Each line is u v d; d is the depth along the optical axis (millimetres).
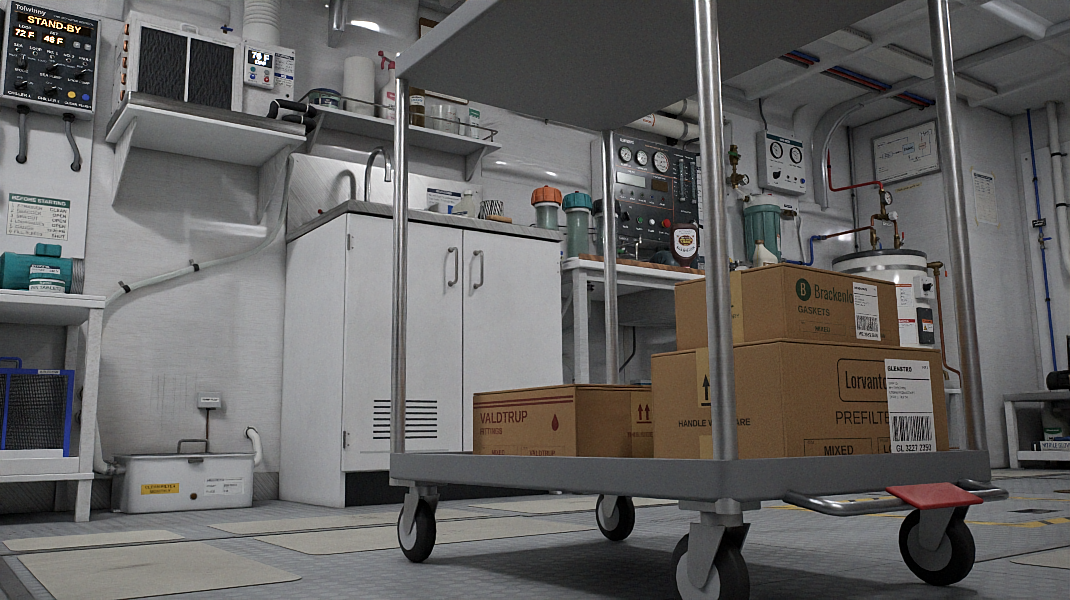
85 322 2661
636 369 3918
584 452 1239
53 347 2602
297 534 1826
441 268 2784
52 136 2665
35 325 2583
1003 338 4605
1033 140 4886
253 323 2955
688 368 1081
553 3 1280
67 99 2629
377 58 3370
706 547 885
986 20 3810
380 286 2653
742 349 1008
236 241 2960
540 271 3010
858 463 963
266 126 2707
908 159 4810
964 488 1065
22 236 2582
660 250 3996
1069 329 4635
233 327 2915
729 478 852
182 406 2789
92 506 2602
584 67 1504
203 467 2520
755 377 989
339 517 2203
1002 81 4482
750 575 1235
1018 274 4792
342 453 2521
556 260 3056
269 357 2971
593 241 3874
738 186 4466
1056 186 4692
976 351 1145
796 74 4271
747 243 4370
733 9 1305
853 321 1077
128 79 2568
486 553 1504
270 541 1708
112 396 2676
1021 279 4804
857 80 4386
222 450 2841
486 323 2854
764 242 4279
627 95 1631
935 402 1103
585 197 3477
